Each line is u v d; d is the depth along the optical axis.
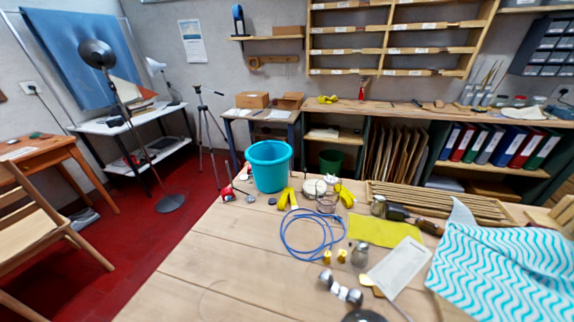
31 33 1.393
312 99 1.767
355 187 0.715
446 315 0.362
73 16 1.480
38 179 1.521
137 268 1.312
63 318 1.081
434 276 0.420
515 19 1.217
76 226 1.564
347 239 0.532
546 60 1.172
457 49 1.253
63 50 1.457
